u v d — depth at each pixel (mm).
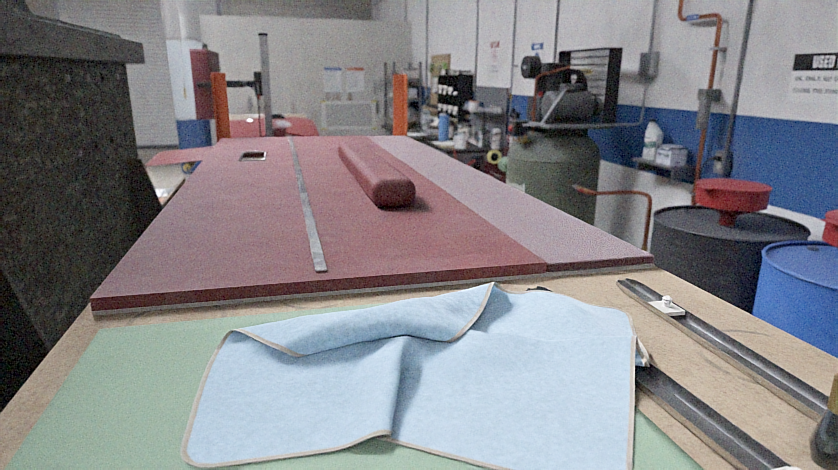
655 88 3345
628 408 347
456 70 6437
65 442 313
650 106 3400
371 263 564
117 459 300
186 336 440
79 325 457
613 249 623
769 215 2480
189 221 717
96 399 354
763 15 2580
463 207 805
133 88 11845
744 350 416
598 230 699
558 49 4456
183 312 484
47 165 1593
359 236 657
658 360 409
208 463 295
